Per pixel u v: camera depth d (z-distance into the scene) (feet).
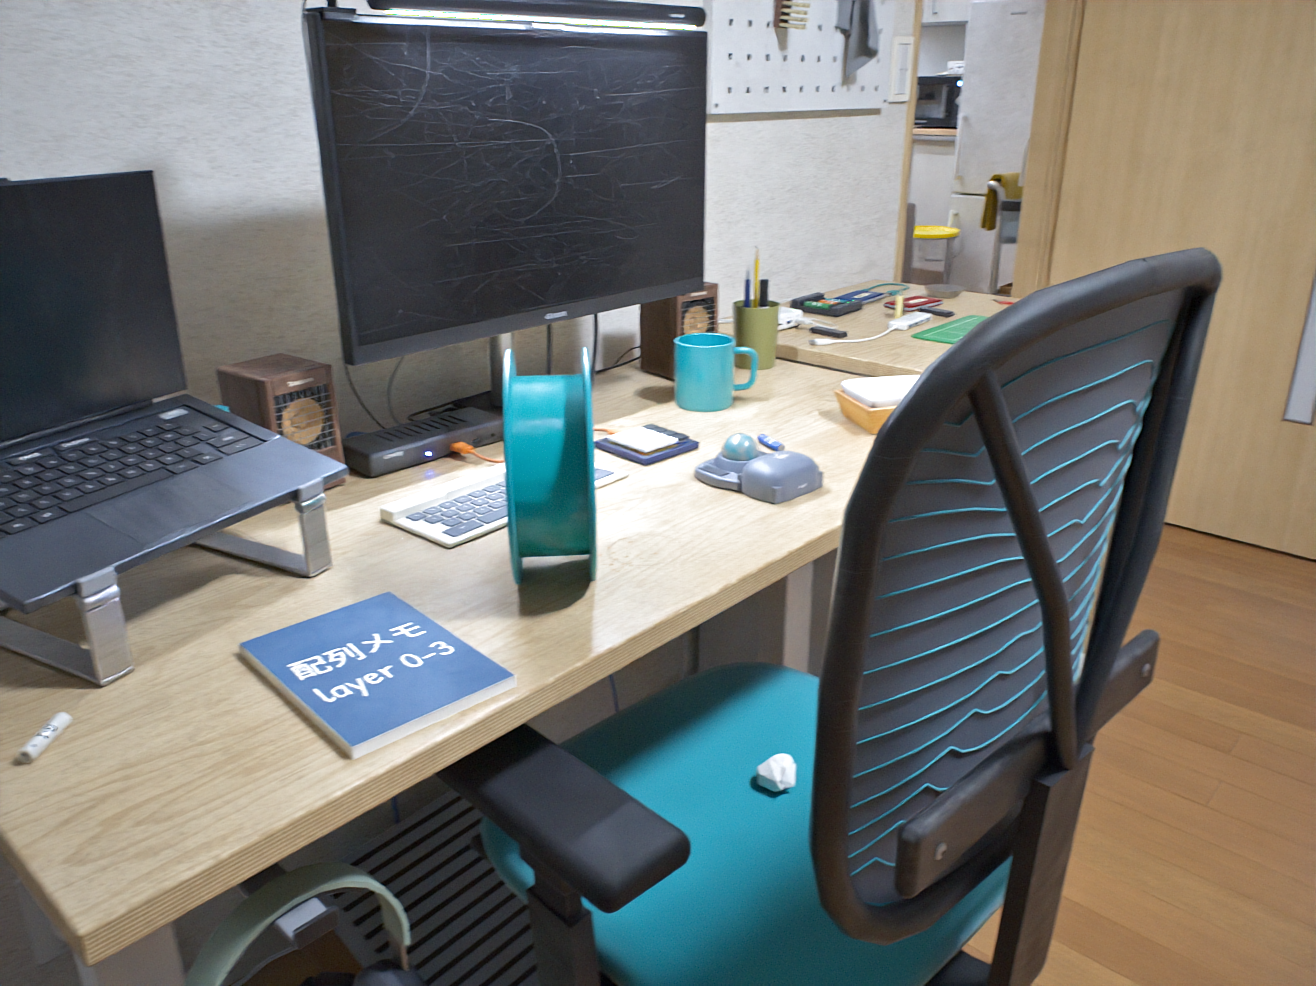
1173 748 6.135
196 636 2.674
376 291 3.334
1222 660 7.065
